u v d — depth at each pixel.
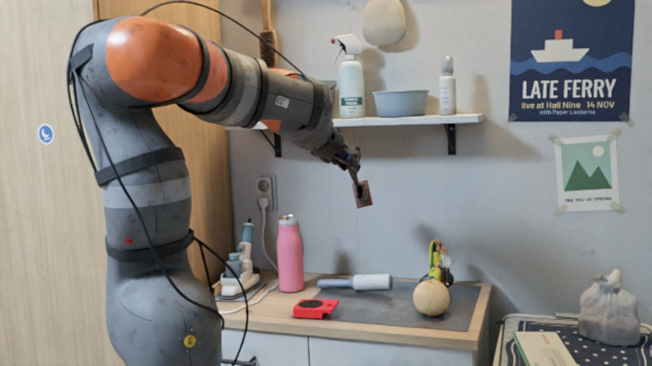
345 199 1.844
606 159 1.588
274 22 1.842
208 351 0.924
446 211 1.747
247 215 1.963
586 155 1.603
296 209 1.903
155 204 0.902
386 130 1.773
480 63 1.661
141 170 0.894
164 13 1.607
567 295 1.669
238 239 1.986
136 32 0.848
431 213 1.763
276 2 1.831
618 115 1.565
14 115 1.466
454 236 1.750
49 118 1.433
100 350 1.478
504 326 1.544
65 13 1.377
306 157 1.868
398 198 1.789
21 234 1.511
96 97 0.907
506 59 1.637
